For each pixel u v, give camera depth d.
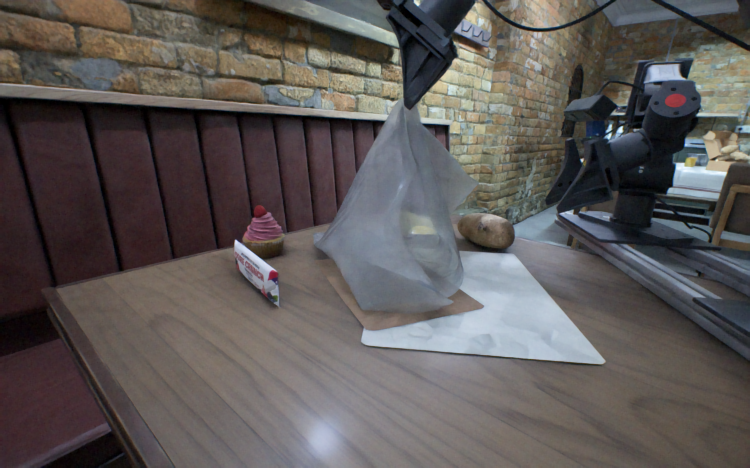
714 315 0.396
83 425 0.594
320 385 0.296
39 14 0.858
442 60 0.462
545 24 3.304
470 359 0.338
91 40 0.932
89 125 0.873
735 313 0.372
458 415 0.271
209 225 1.105
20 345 0.827
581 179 0.580
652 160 0.576
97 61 0.959
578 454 0.242
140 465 0.249
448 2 0.444
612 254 0.615
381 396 0.287
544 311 0.432
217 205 1.116
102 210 0.894
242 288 0.461
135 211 0.949
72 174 0.841
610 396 0.297
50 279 0.839
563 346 0.362
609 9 4.819
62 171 0.826
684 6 4.715
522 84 3.204
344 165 1.513
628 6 4.860
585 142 0.561
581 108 0.562
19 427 0.582
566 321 0.409
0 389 0.660
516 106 3.229
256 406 0.271
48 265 0.842
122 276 0.481
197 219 1.074
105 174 0.898
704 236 3.705
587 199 0.587
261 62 1.296
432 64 0.483
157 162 0.990
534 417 0.272
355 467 0.226
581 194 0.587
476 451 0.241
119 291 0.440
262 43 1.284
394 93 1.898
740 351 0.362
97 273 0.896
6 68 0.829
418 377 0.310
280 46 1.348
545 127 3.972
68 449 0.558
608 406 0.286
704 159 2.874
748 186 2.058
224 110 1.074
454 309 0.425
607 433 0.260
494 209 3.385
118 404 0.267
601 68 5.394
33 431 0.576
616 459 0.239
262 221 0.560
